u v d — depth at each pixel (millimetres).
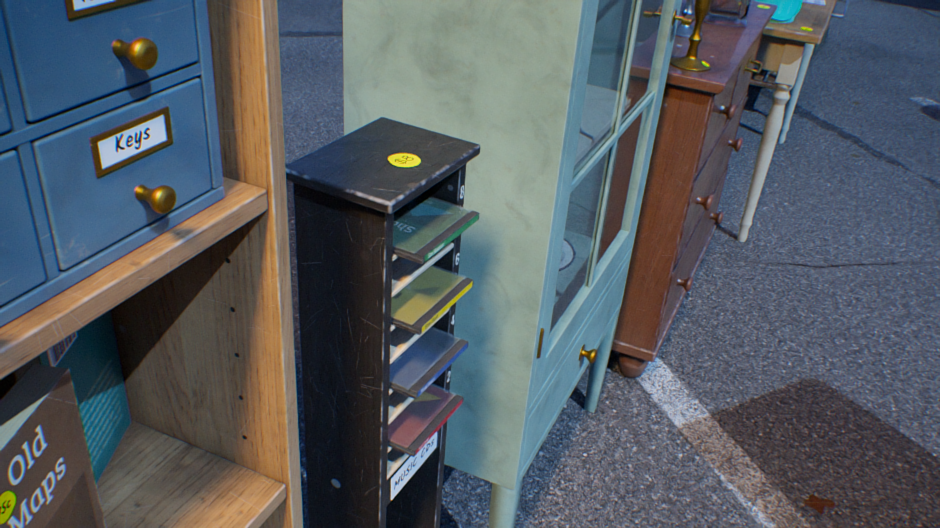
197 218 606
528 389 1344
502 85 1117
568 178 1199
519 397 1359
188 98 568
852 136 3958
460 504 1827
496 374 1357
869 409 2221
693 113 1824
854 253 2962
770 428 2124
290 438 797
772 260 2870
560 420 2086
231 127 642
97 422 795
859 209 3276
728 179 3419
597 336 1798
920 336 2541
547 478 1914
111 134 513
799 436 2107
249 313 732
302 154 3294
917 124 4177
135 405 870
